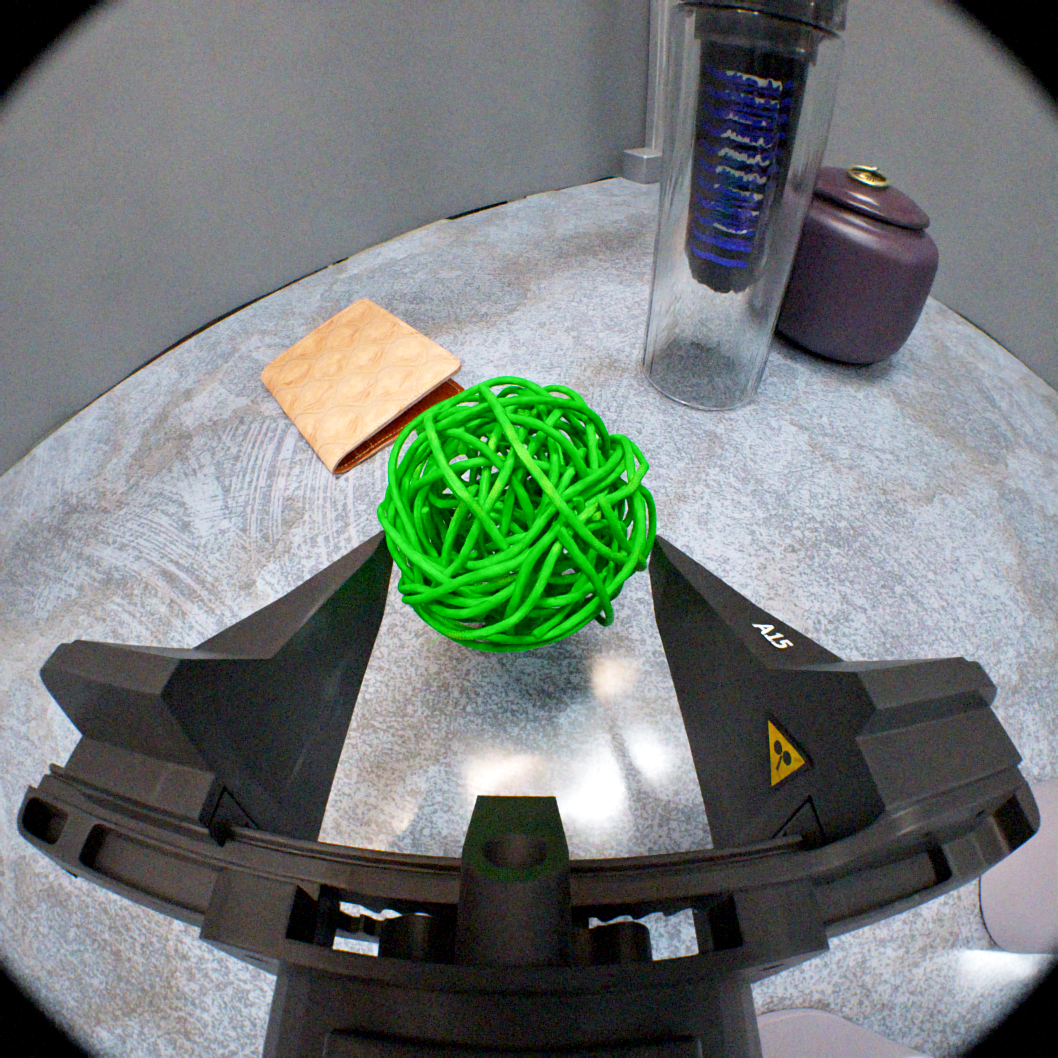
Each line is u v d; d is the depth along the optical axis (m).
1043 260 0.229
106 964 0.103
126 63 0.162
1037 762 0.130
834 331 0.241
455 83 0.325
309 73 0.251
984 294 0.300
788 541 0.205
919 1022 0.083
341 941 0.124
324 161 0.315
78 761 0.051
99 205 0.223
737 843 0.078
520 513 0.103
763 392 0.261
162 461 0.258
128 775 0.052
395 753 0.164
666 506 0.219
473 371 0.279
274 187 0.306
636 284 0.332
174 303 0.321
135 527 0.229
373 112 0.307
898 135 0.276
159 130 0.217
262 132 0.267
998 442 0.237
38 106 0.137
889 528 0.205
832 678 0.057
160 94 0.196
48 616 0.198
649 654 0.181
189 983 0.107
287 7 0.198
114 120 0.188
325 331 0.287
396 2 0.239
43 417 0.288
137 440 0.273
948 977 0.090
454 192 0.413
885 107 0.266
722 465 0.231
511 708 0.172
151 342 0.325
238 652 0.073
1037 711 0.143
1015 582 0.181
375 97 0.297
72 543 0.226
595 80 0.382
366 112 0.303
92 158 0.195
